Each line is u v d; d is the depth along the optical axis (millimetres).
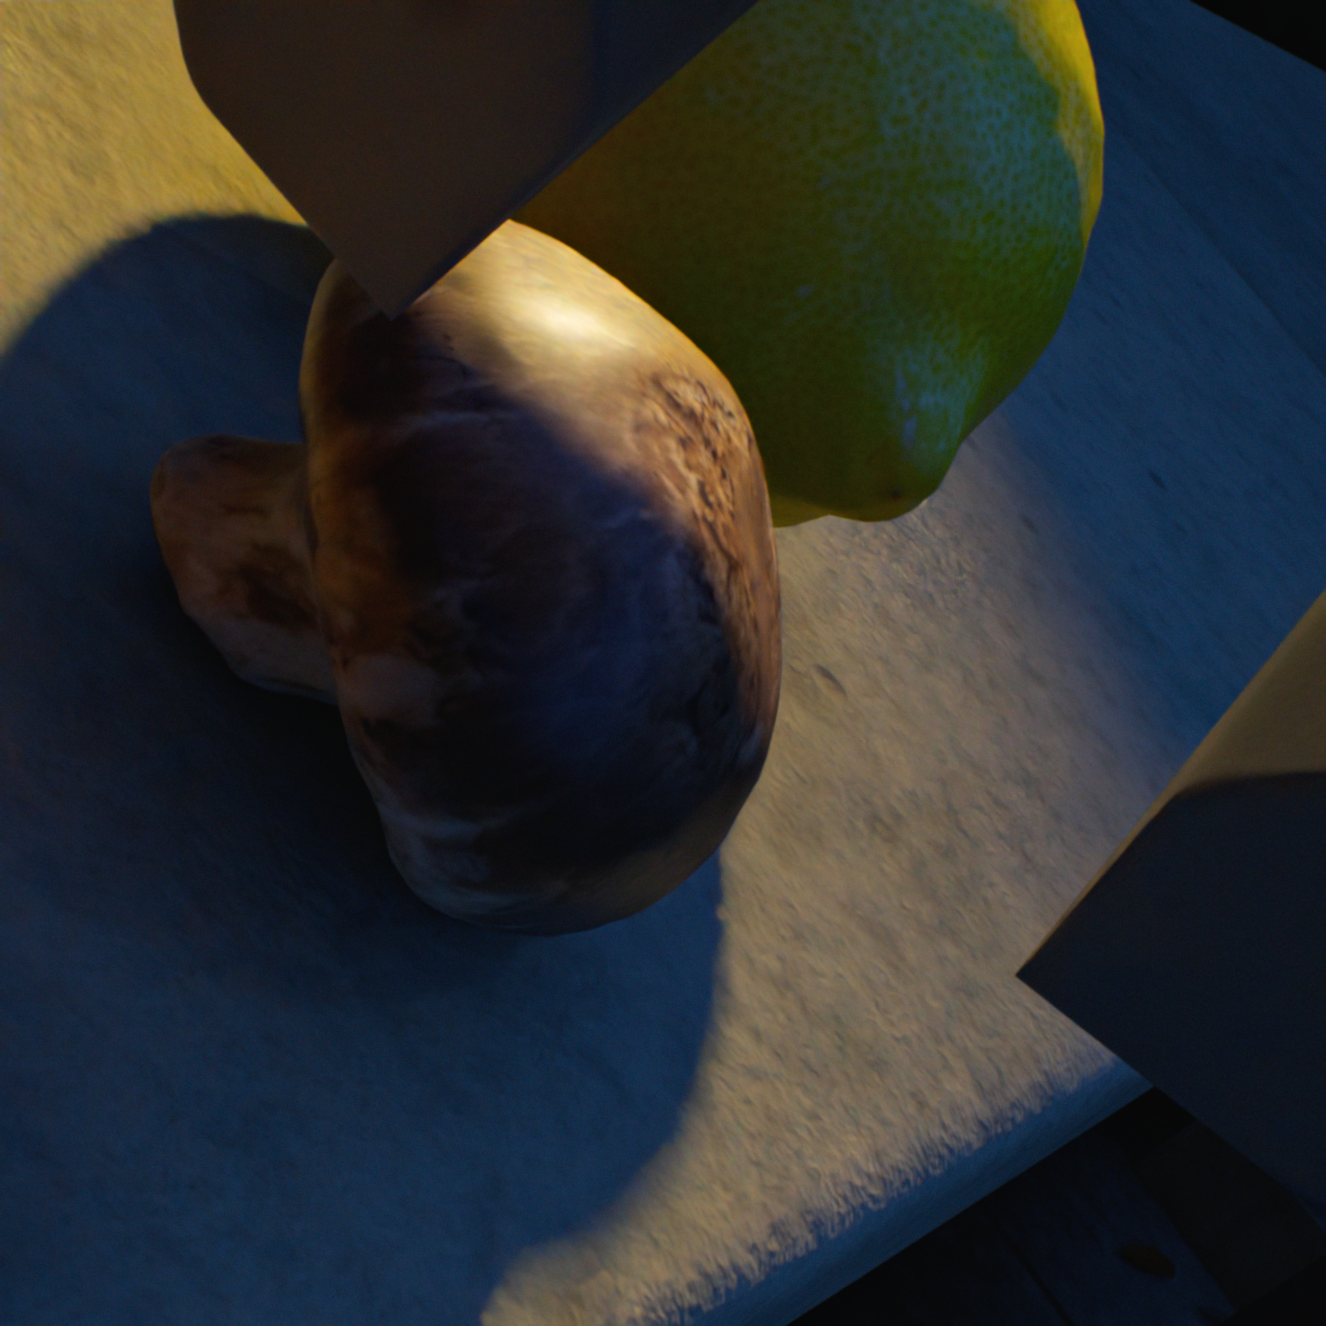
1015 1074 227
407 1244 154
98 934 153
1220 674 348
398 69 88
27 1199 135
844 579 274
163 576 182
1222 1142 1628
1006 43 201
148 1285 137
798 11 194
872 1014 215
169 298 209
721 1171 184
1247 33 834
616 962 192
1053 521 339
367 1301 149
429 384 149
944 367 205
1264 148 697
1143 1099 1741
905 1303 1364
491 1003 177
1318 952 87
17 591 169
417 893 164
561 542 149
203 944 159
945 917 237
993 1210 1498
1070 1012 106
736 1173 185
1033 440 357
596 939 192
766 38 194
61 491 180
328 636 152
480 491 148
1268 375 500
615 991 189
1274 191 661
